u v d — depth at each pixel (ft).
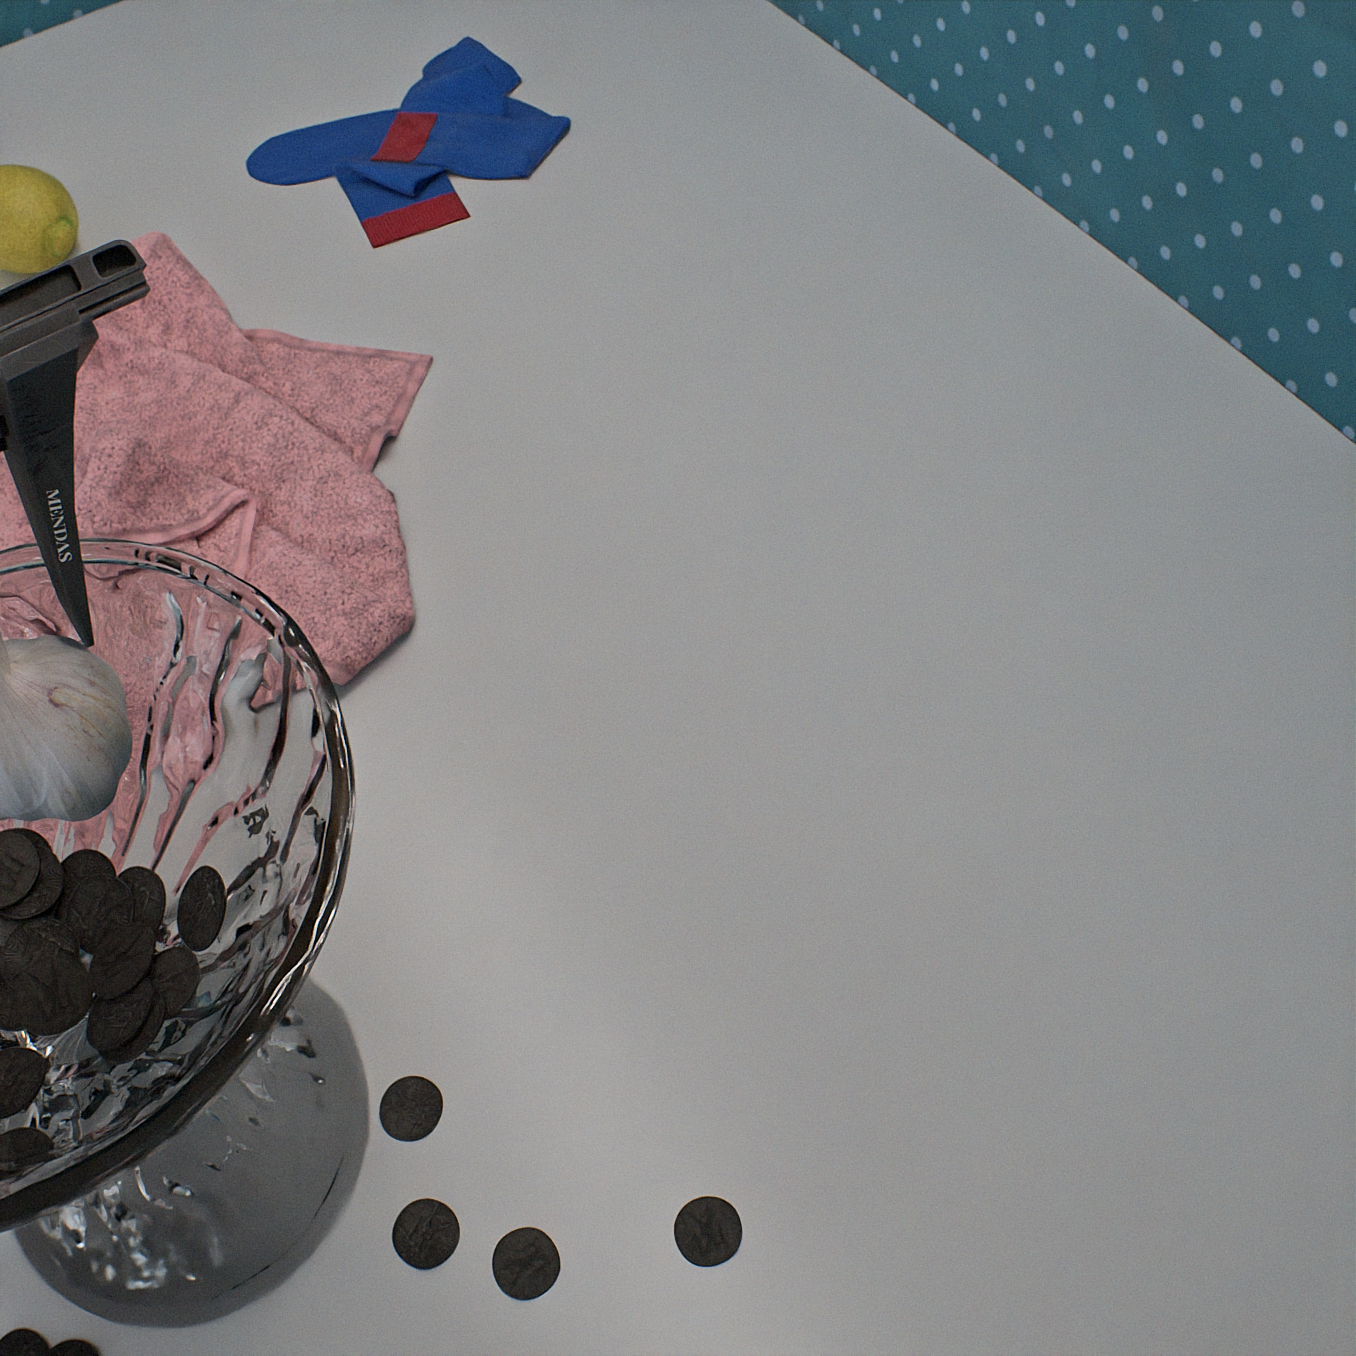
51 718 1.232
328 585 2.564
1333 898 2.228
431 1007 2.164
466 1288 1.911
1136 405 2.920
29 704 1.230
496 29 3.902
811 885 2.275
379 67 3.801
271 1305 1.898
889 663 2.535
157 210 3.437
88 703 1.250
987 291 3.150
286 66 3.828
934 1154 2.007
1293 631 2.555
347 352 3.059
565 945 2.223
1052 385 2.960
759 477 2.818
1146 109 2.941
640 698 2.504
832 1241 1.938
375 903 2.274
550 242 3.294
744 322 3.102
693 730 2.460
